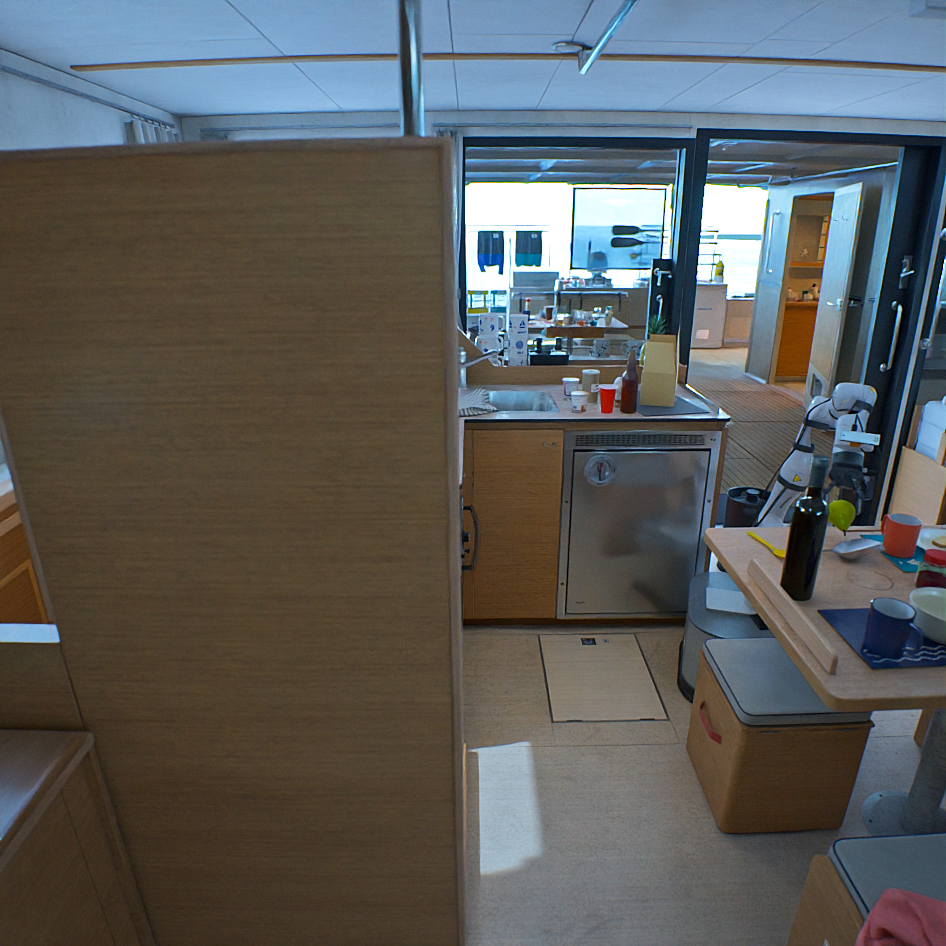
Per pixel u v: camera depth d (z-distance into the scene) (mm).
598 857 1686
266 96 2353
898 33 1550
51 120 1837
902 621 1194
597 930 1499
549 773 1963
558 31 1621
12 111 1669
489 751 2051
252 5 1399
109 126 2151
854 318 5365
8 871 830
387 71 2024
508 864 1670
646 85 2219
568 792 1893
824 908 1190
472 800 1868
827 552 1661
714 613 2242
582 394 2405
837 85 2138
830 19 1473
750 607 2247
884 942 1024
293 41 1681
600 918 1527
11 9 1338
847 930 1110
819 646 1235
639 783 1920
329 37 1655
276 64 1909
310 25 1552
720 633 2129
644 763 1995
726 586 2413
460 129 2729
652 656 2509
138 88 2148
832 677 1188
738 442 5064
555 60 1903
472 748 2063
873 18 1450
